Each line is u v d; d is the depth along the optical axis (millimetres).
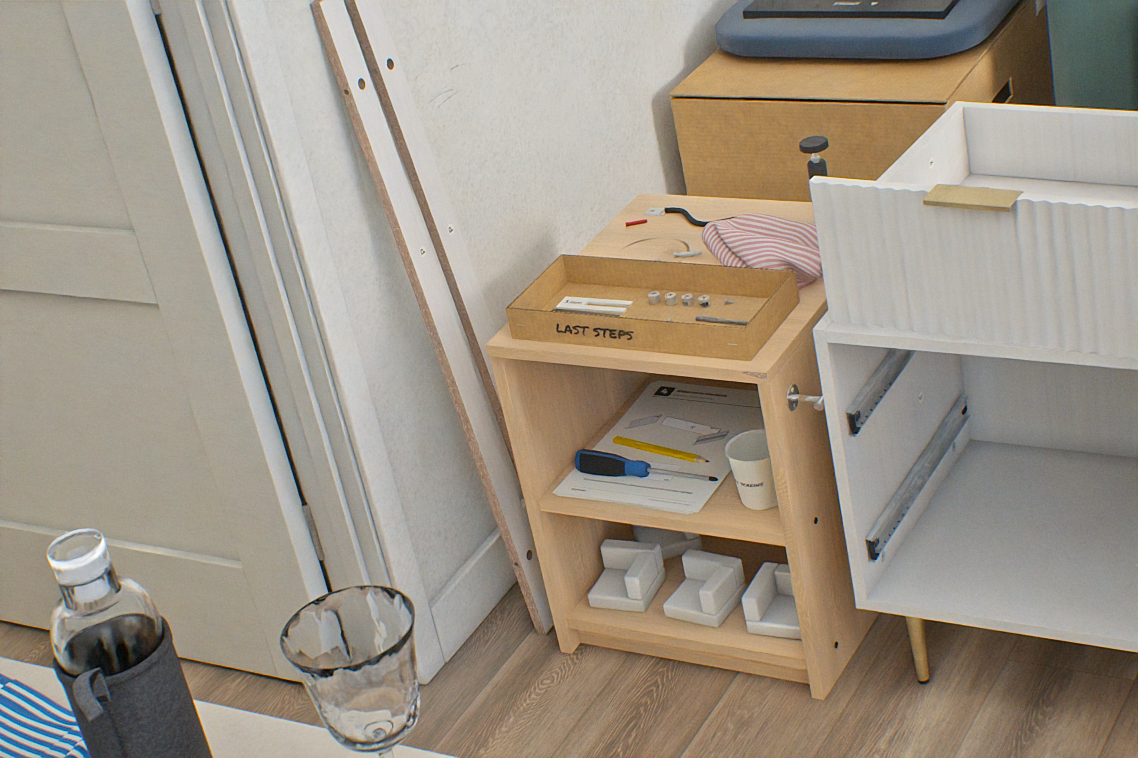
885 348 2631
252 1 2507
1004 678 2724
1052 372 2802
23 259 2832
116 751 1257
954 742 2636
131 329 2817
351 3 2674
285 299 2677
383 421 2835
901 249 2377
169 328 2756
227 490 2868
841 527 2756
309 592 2900
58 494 3090
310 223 2639
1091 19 3113
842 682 2782
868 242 2398
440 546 2980
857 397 2561
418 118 2772
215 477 2867
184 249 2664
